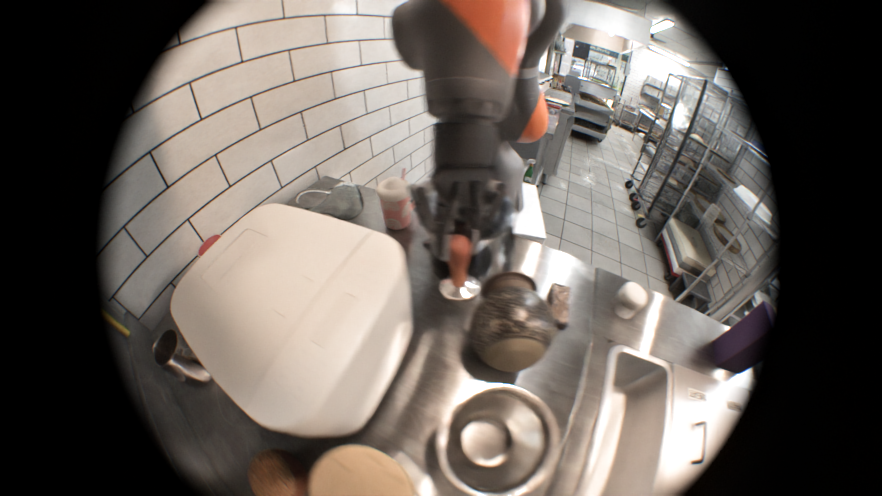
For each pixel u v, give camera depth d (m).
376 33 0.675
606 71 4.910
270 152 0.573
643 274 1.624
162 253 0.353
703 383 0.270
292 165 0.665
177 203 0.364
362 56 0.688
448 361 0.372
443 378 0.352
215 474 0.176
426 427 0.298
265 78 0.443
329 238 0.278
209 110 0.352
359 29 0.605
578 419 0.290
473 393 0.254
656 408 0.291
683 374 0.297
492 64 0.184
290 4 0.359
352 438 0.279
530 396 0.248
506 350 0.284
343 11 0.508
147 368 0.221
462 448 0.251
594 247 1.838
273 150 0.579
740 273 0.897
